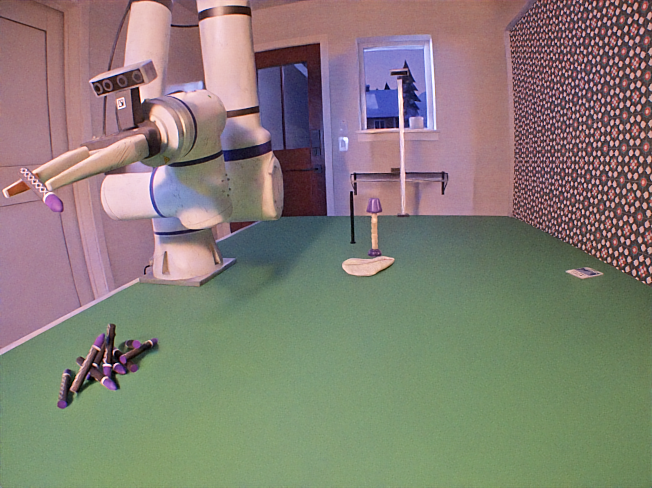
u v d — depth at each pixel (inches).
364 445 11.15
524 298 23.12
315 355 17.70
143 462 9.73
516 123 54.87
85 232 60.24
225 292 27.42
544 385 13.21
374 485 9.29
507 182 92.80
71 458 9.24
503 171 92.22
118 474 8.99
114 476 8.87
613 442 9.09
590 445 9.27
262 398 14.05
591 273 26.60
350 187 101.95
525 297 23.28
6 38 38.24
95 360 15.07
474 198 95.96
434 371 15.56
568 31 32.04
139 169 19.83
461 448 10.48
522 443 10.16
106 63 58.03
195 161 18.78
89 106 54.99
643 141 22.54
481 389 13.72
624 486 7.30
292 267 33.94
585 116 31.86
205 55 23.27
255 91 26.13
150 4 18.77
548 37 37.44
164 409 12.83
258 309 23.92
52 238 53.14
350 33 89.51
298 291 27.31
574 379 13.17
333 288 27.72
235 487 9.16
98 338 14.79
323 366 16.62
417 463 10.07
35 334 18.72
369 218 62.42
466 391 13.73
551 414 11.31
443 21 83.71
